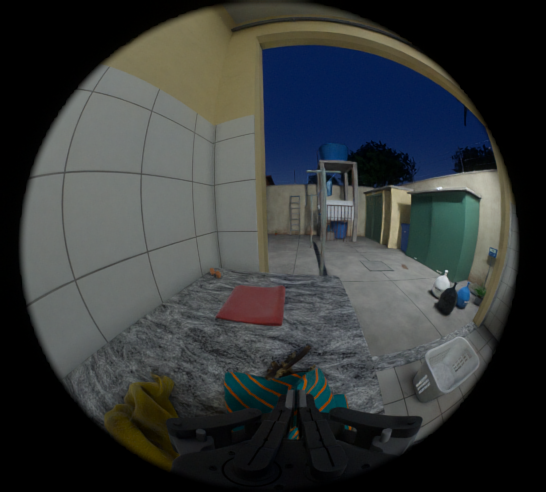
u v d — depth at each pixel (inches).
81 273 4.26
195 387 4.70
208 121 17.01
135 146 7.48
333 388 4.67
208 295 14.59
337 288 15.12
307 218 245.50
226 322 10.61
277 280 18.12
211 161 19.87
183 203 15.57
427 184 88.10
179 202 14.89
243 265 23.19
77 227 3.94
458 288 37.28
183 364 6.07
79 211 3.95
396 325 37.42
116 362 3.90
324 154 175.92
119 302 7.43
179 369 5.62
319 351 7.46
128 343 6.01
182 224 15.76
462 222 37.08
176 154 12.86
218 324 10.30
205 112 15.60
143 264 10.50
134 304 8.96
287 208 249.56
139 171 8.86
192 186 16.73
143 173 9.36
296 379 5.31
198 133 15.43
